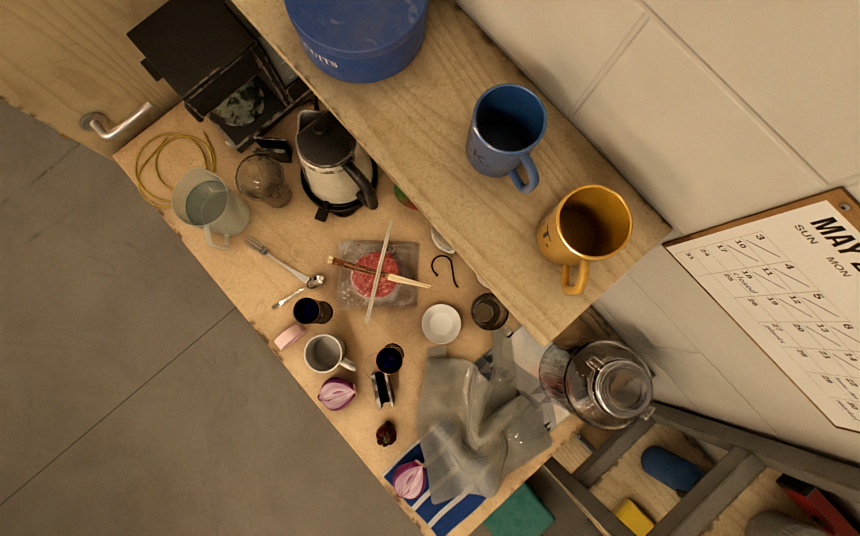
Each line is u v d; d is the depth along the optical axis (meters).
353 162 0.932
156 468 1.884
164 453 1.891
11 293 1.973
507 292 0.567
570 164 0.589
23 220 2.015
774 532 0.693
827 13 0.293
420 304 1.082
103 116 1.033
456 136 0.593
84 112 0.999
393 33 0.530
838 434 0.605
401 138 0.592
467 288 1.088
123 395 1.920
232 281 1.086
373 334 1.072
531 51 0.563
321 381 1.057
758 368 0.649
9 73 0.825
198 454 1.892
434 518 1.020
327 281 1.088
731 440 0.810
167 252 2.001
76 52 0.881
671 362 0.883
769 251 0.470
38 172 2.043
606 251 0.511
